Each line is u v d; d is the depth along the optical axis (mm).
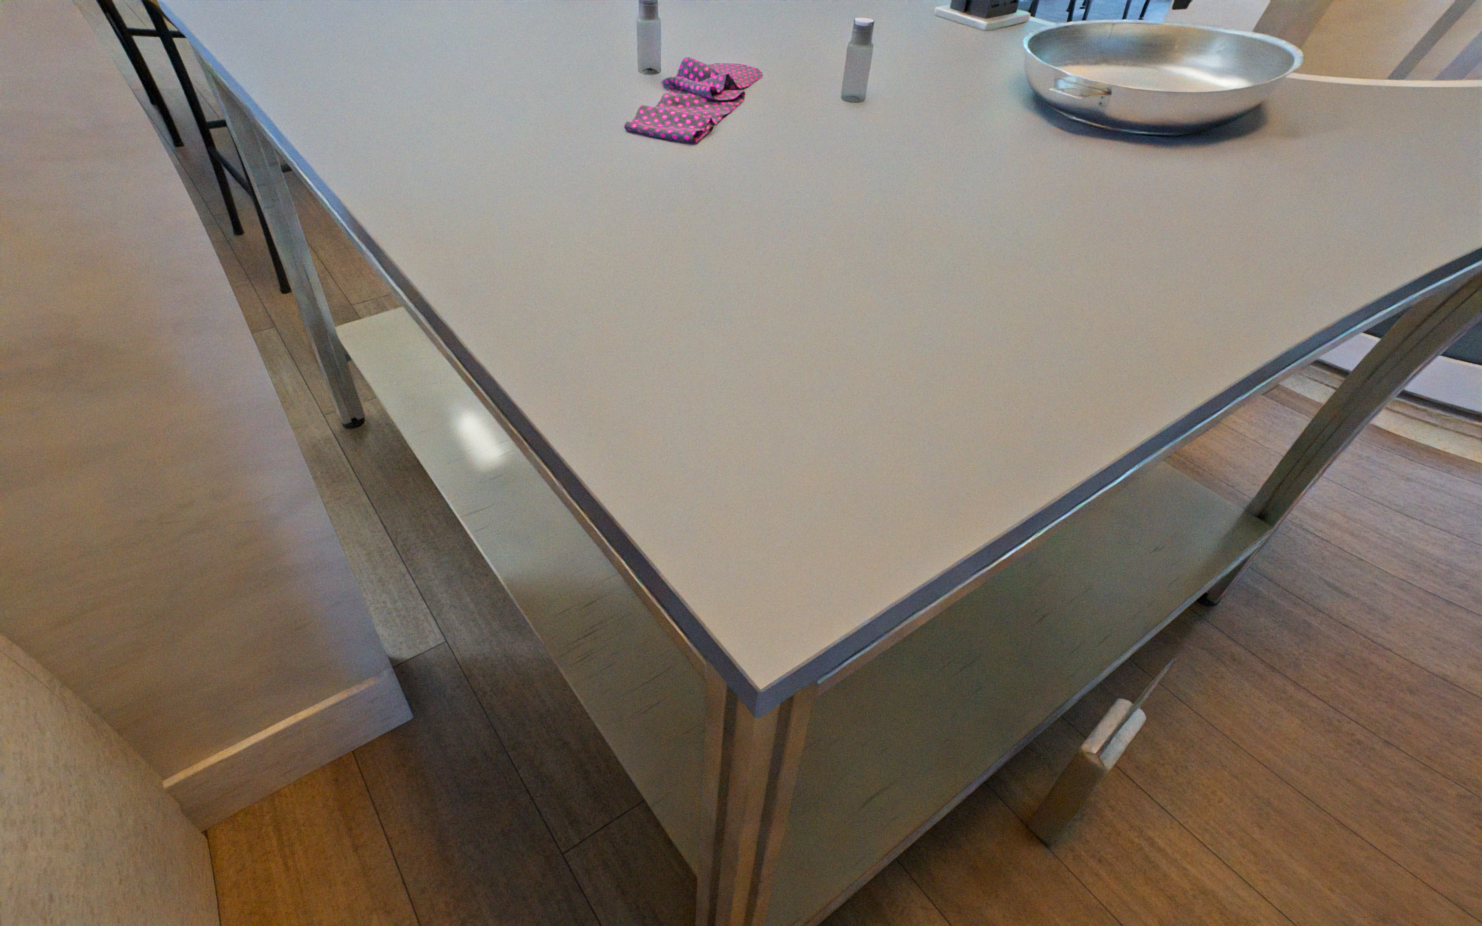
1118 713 1092
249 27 1227
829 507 523
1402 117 1051
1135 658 1454
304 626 1089
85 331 744
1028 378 637
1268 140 1026
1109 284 752
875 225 826
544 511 1347
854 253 780
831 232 811
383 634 1437
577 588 1230
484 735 1301
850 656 509
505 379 613
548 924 1102
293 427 1840
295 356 2041
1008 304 719
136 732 1032
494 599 1501
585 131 987
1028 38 1129
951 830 1215
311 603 1073
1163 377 644
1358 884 1209
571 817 1209
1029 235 821
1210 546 1342
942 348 664
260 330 2120
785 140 988
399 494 1694
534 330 663
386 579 1527
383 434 1832
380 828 1188
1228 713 1381
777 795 574
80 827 846
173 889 997
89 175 685
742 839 581
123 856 906
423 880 1138
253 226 2540
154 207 717
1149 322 705
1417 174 930
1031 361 655
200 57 1307
